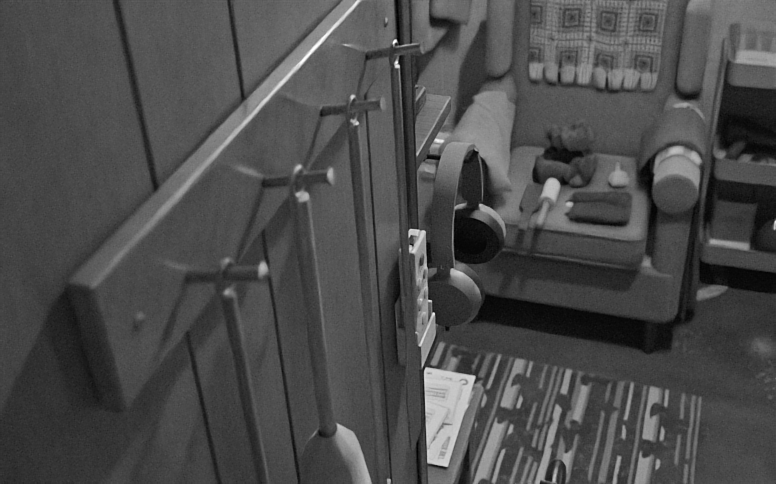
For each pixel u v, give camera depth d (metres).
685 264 2.741
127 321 0.403
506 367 2.761
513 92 2.928
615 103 2.879
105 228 0.405
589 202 2.645
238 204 0.495
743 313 2.917
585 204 2.640
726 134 2.918
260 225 0.526
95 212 0.396
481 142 2.585
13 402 0.359
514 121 3.015
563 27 2.840
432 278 1.019
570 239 2.597
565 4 2.786
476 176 1.106
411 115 0.840
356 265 0.757
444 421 1.544
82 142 0.381
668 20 2.730
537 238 2.631
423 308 0.910
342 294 0.731
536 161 2.762
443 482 1.447
